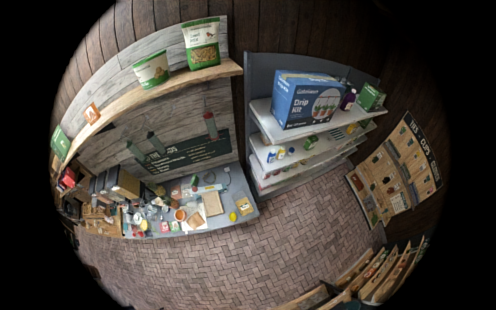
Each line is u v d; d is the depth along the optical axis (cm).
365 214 167.4
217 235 172.7
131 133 68.8
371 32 41.9
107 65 24.0
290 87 51.6
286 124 67.5
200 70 47.2
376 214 158.3
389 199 128.9
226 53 57.3
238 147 138.7
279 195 214.6
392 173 120.7
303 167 140.1
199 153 118.4
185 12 28.5
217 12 35.2
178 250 148.1
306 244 160.9
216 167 151.3
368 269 71.5
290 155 107.6
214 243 164.0
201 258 145.9
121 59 28.7
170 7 21.5
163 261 128.4
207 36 35.8
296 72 57.3
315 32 54.8
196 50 39.1
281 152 95.8
